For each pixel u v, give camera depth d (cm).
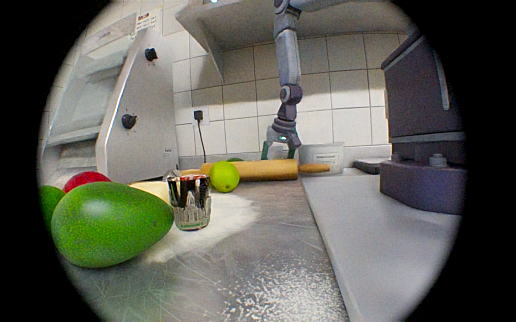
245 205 30.2
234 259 15.0
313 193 29.3
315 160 56.5
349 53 69.3
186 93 84.8
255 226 21.5
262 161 52.0
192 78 83.5
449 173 15.2
